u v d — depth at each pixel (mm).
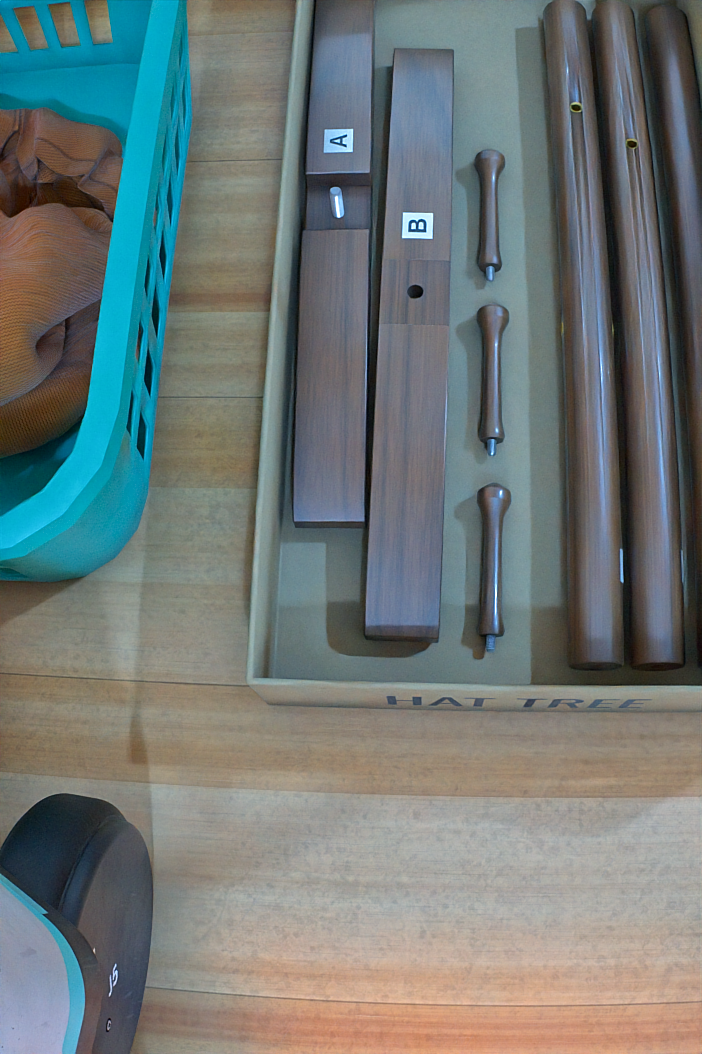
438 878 650
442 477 685
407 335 709
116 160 761
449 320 711
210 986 639
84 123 763
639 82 766
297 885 654
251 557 715
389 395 698
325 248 732
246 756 679
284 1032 628
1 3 770
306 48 779
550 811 657
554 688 595
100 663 702
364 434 699
